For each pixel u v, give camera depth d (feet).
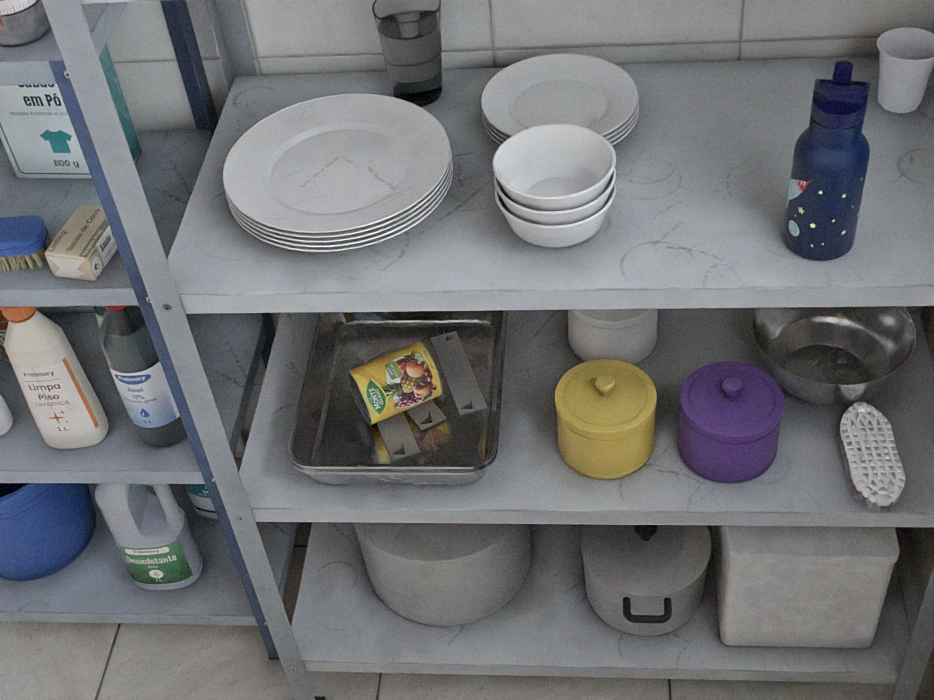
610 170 3.980
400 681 6.315
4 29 3.960
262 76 5.112
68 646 6.628
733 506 4.819
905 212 4.169
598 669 5.703
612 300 4.052
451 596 5.716
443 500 4.957
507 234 4.259
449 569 5.556
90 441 5.517
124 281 4.658
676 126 4.625
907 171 4.323
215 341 5.970
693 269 4.054
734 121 4.617
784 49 4.892
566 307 4.089
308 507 4.989
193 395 4.521
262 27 4.991
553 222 4.002
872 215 4.172
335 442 5.170
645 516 4.860
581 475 4.990
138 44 5.090
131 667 6.504
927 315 5.747
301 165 4.468
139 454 5.490
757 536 5.251
